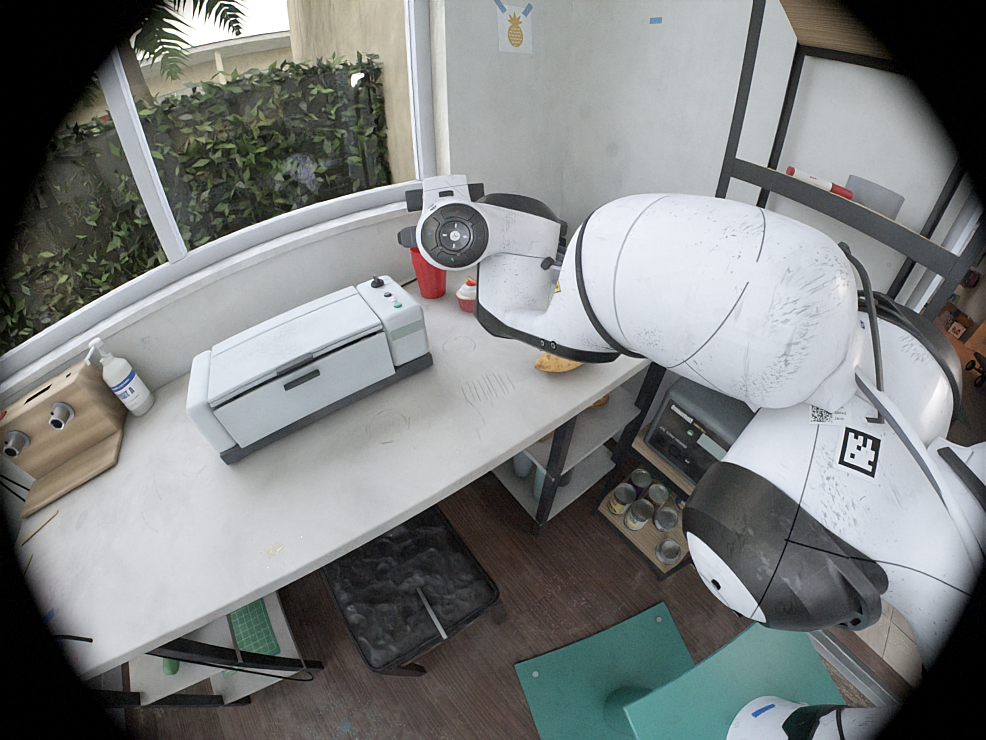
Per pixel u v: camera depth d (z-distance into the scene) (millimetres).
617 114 738
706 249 120
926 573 56
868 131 301
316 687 677
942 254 173
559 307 250
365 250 789
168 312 526
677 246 132
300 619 831
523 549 1071
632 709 293
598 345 243
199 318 588
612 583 968
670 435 728
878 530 75
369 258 810
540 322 300
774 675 285
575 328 241
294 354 432
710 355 130
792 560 91
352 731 597
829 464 98
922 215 287
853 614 74
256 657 483
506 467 1159
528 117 804
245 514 380
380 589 577
